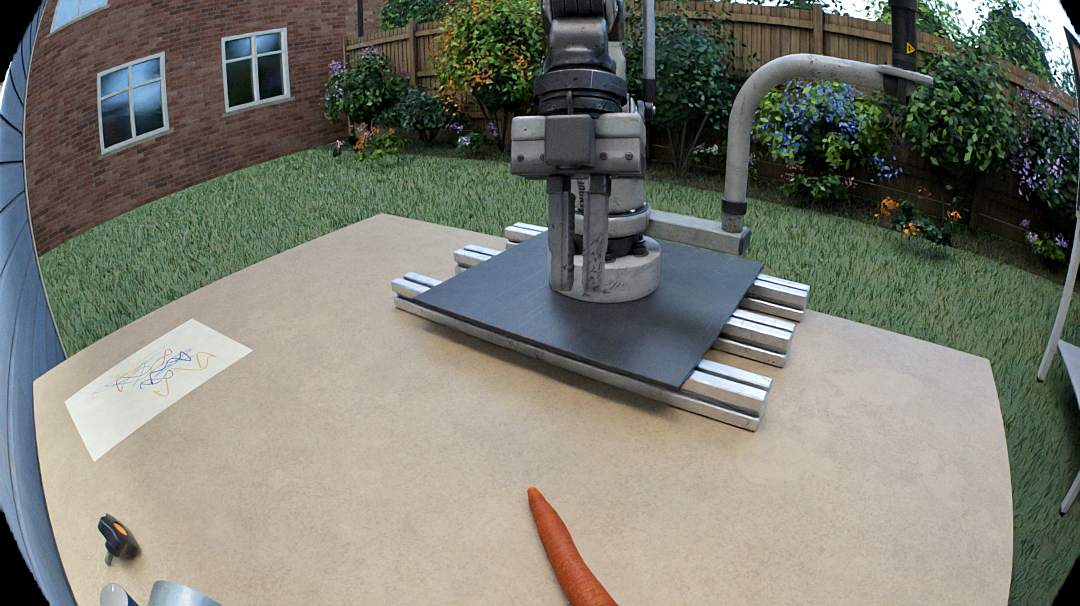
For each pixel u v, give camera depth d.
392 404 0.522
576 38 0.282
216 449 0.437
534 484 0.421
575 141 0.275
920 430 0.431
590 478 0.426
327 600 0.301
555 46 0.285
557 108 0.286
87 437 0.410
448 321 0.661
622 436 0.474
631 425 0.488
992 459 0.363
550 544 0.342
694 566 0.334
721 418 0.480
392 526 0.374
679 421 0.489
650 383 0.520
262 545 0.338
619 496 0.405
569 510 0.393
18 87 0.601
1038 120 2.394
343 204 4.155
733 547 0.345
